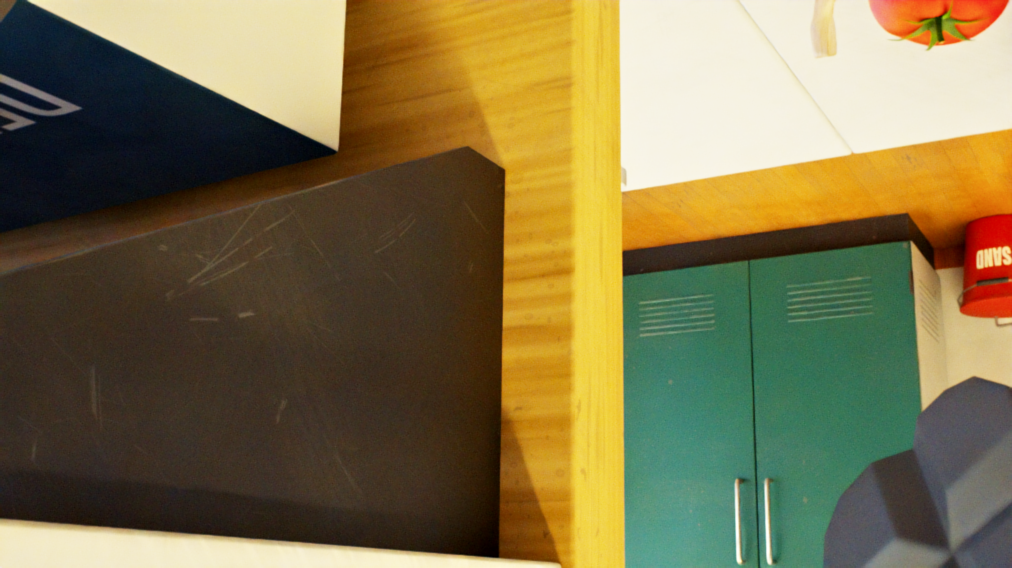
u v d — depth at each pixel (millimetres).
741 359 3795
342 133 459
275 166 402
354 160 453
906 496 75
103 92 345
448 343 373
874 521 76
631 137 765
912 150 3192
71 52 320
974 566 67
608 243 421
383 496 334
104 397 251
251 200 476
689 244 4036
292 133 373
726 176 3412
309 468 307
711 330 3866
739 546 3620
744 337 3805
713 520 3727
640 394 3942
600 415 401
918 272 3681
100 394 250
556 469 383
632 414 3941
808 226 3841
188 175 412
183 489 268
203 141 381
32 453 234
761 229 3887
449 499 364
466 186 393
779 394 3709
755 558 3637
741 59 653
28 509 232
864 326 3623
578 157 407
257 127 368
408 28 454
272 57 367
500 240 409
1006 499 68
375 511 330
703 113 725
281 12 373
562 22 419
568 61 415
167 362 268
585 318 398
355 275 334
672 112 725
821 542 3549
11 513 228
